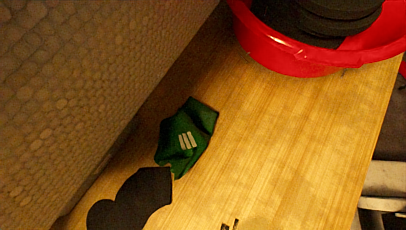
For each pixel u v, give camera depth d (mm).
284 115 410
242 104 419
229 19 498
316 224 342
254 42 382
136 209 349
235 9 334
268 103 419
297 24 401
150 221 346
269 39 313
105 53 167
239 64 453
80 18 138
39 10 117
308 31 392
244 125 403
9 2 108
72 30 137
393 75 439
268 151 385
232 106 418
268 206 352
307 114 410
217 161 379
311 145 388
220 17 500
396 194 833
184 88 433
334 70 385
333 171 371
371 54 295
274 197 357
